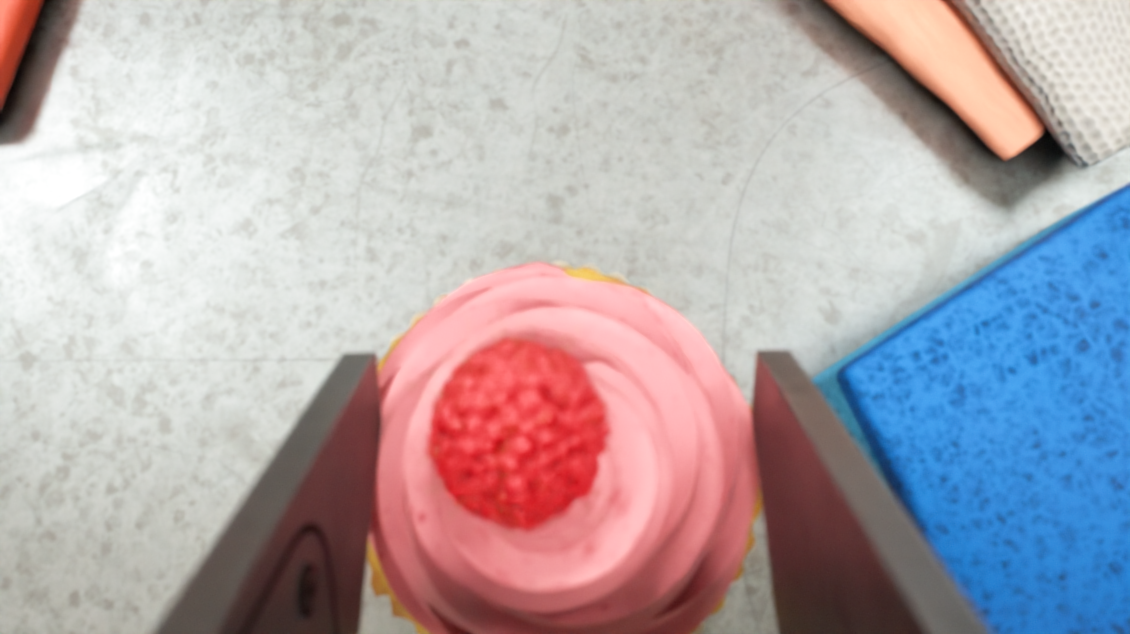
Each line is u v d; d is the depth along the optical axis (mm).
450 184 166
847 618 73
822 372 148
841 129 165
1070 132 147
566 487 85
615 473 89
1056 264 131
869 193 162
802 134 165
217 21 175
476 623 102
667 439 100
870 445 132
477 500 83
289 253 165
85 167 170
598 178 165
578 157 166
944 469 125
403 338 126
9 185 170
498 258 163
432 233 164
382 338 160
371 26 174
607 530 90
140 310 164
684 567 100
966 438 126
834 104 166
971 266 159
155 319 163
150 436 159
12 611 153
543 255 162
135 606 153
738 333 158
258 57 173
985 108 155
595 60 170
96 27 176
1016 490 124
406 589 117
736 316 159
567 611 99
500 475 80
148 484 157
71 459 158
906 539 67
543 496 82
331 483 87
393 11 174
